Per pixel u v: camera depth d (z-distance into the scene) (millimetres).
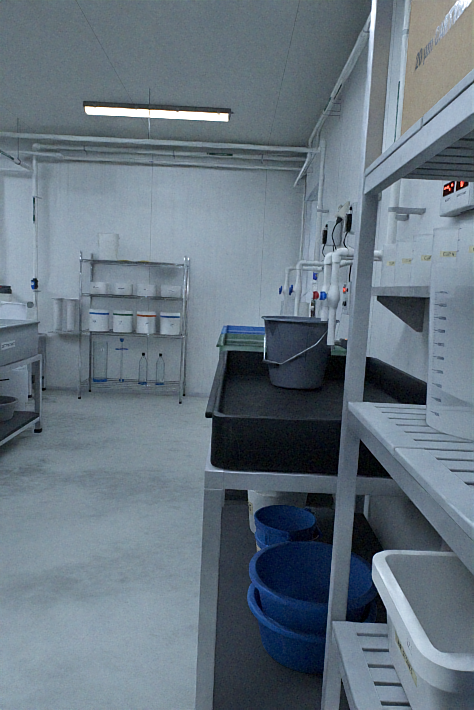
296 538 1805
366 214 922
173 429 4514
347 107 3465
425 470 591
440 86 693
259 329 4036
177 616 1955
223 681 1365
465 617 926
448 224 1699
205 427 4629
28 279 5777
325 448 1158
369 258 931
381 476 1171
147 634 1846
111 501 2959
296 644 1384
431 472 586
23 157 5622
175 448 3986
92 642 1791
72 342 5862
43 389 5850
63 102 4583
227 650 1483
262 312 5831
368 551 2097
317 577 1658
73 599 2029
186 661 1722
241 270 5775
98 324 5498
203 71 3786
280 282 5792
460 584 925
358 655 915
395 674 874
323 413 1703
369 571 1522
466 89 511
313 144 5057
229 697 1313
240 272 5777
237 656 1461
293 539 1795
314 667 1397
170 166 5640
